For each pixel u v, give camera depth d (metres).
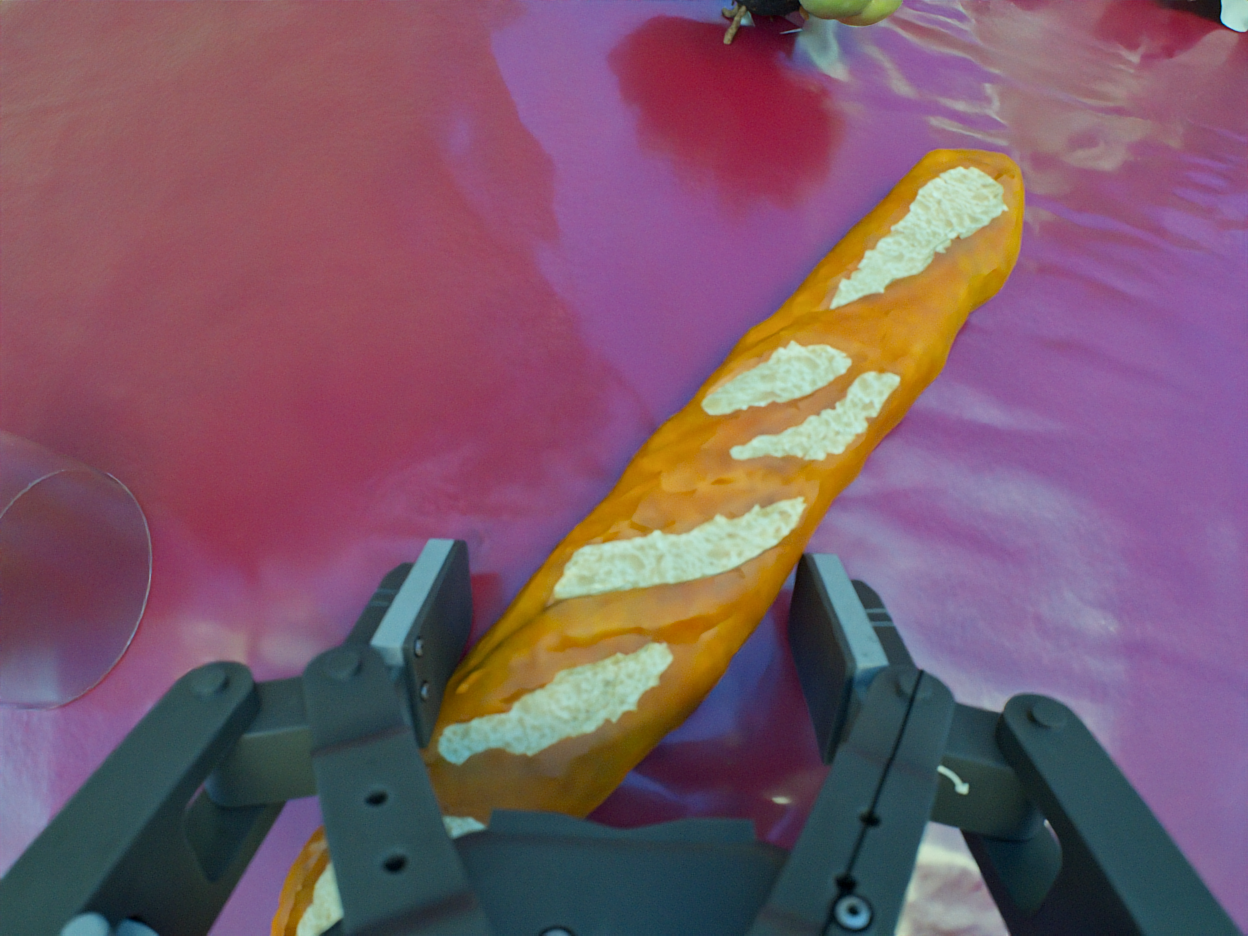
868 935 0.057
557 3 0.215
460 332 0.172
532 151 0.192
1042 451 0.158
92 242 0.188
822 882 0.062
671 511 0.128
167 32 0.221
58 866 0.063
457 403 0.166
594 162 0.190
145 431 0.166
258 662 0.146
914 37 0.207
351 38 0.213
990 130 0.193
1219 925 0.058
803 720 0.140
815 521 0.133
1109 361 0.166
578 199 0.185
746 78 0.200
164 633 0.149
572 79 0.201
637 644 0.120
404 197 0.187
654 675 0.120
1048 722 0.086
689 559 0.126
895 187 0.159
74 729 0.142
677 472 0.130
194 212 0.189
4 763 0.139
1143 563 0.148
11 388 0.172
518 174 0.189
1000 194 0.153
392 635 0.106
